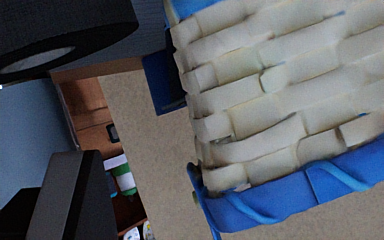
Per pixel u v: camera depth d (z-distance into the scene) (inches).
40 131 19.02
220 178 12.92
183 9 13.10
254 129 12.65
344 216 54.71
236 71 12.73
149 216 60.50
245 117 12.69
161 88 31.17
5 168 18.58
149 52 30.04
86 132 139.16
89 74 30.65
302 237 56.06
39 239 4.13
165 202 59.83
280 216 12.46
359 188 12.09
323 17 12.51
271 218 12.48
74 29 10.08
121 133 60.47
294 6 12.58
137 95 59.53
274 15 12.59
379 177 12.09
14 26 9.88
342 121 12.36
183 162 58.82
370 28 12.47
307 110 12.45
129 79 59.61
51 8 10.00
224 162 12.93
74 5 10.14
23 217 4.55
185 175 58.89
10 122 18.68
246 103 12.68
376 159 12.09
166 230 60.11
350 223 54.61
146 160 59.97
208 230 58.78
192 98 13.86
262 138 12.48
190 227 59.31
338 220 54.91
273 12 12.60
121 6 10.79
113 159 142.30
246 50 12.67
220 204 12.86
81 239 4.27
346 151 12.23
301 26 12.54
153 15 21.42
